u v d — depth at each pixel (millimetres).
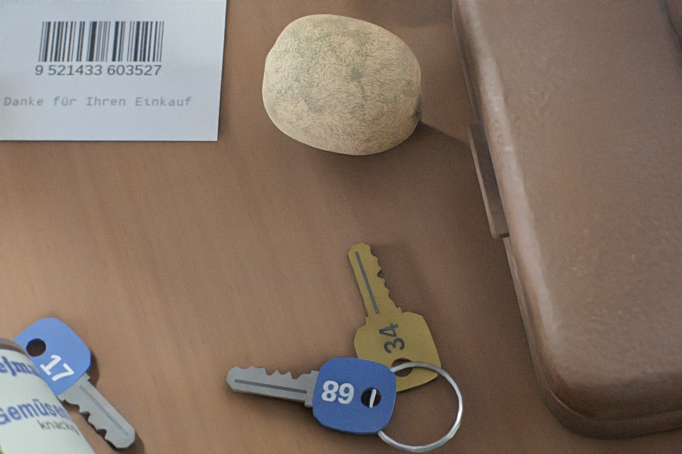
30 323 618
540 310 570
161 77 653
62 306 620
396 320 610
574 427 586
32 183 640
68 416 559
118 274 624
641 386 558
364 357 606
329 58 599
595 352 561
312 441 597
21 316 620
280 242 626
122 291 622
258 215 631
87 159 642
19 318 619
